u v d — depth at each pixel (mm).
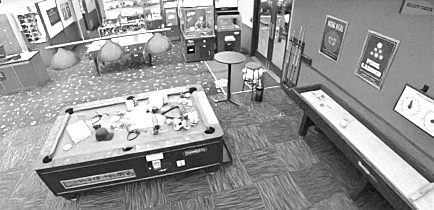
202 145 2652
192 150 2652
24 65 4875
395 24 2270
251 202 2744
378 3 2419
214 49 6781
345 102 3246
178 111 3115
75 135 2611
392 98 2501
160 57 6818
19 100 4823
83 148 2471
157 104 3117
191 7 5479
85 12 9779
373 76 2728
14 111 4415
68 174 2304
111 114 3054
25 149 3418
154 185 2953
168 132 2746
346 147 2522
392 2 2239
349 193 2769
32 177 2930
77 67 6428
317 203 2679
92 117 2992
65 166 2204
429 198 1828
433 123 1790
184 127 2799
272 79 5549
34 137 3690
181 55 6913
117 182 2606
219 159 2891
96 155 2330
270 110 4437
